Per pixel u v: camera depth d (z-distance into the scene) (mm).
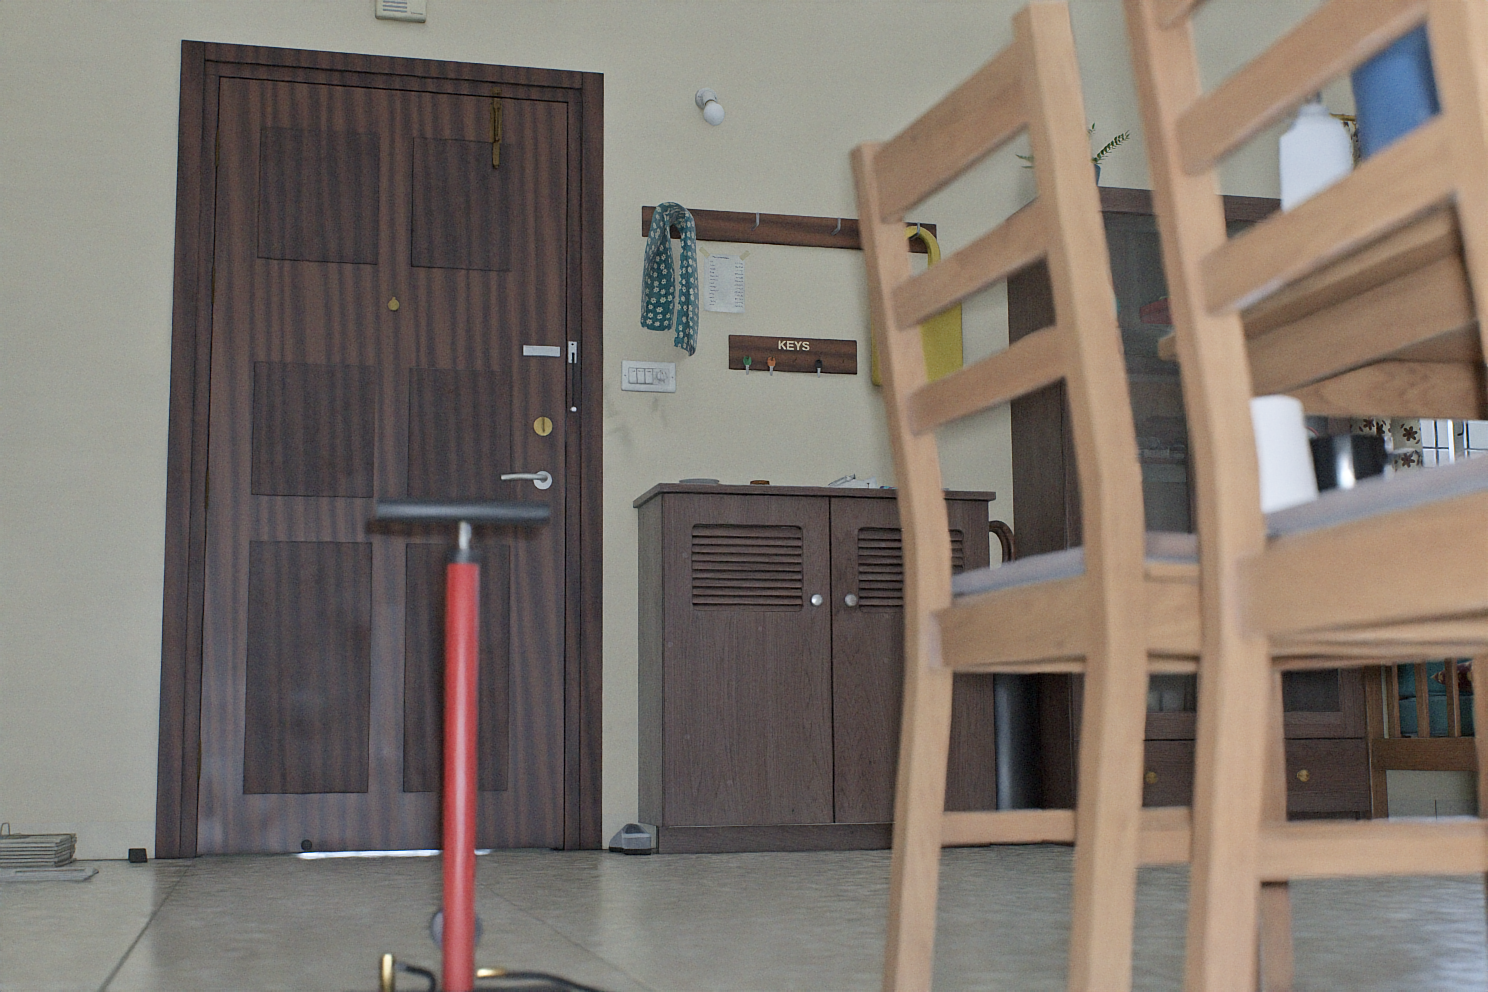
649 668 5031
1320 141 2105
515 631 5122
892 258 1983
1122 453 1590
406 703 5022
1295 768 5214
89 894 3626
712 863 4445
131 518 4917
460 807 2038
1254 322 2074
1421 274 1836
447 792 2045
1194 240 1439
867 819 4930
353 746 4974
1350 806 5240
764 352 5383
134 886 3834
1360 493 1296
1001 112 1706
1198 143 1411
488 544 5134
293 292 5094
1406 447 5799
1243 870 1381
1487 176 1054
